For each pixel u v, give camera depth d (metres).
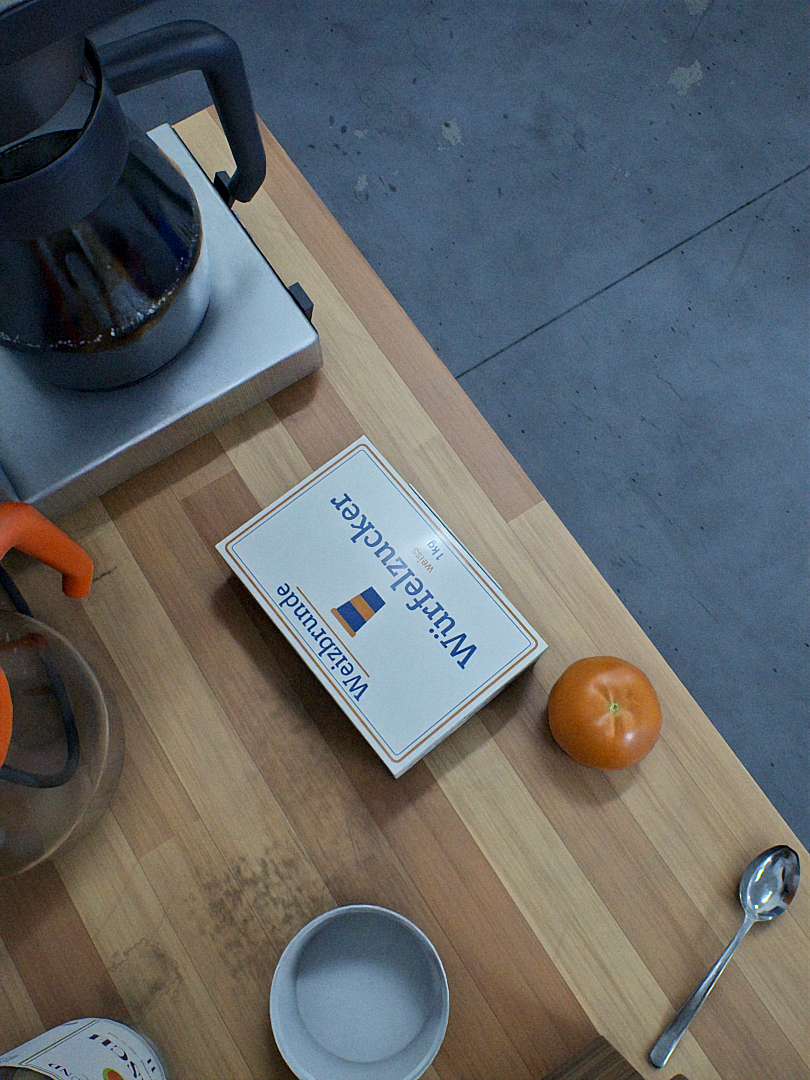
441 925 0.526
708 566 1.468
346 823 0.544
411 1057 0.481
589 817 0.543
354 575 0.536
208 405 0.578
